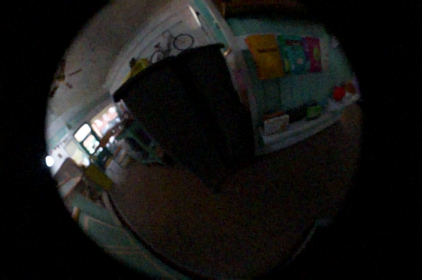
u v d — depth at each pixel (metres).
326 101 0.193
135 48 1.978
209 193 0.638
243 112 1.294
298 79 0.263
